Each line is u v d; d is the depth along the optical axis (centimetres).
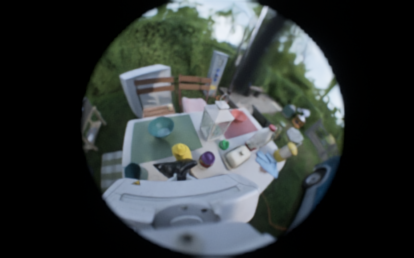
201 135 50.0
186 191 7.9
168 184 8.8
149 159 31.8
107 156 59.2
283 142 187.6
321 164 95.4
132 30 56.9
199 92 226.8
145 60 123.6
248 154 42.7
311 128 259.7
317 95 466.3
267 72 315.5
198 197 7.3
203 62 213.8
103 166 48.5
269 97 442.0
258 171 43.2
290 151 41.8
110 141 72.9
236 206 5.5
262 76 320.7
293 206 73.2
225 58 156.0
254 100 317.5
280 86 385.6
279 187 99.5
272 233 43.2
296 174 125.1
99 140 62.5
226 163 40.8
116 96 128.6
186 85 90.6
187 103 99.7
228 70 262.6
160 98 134.0
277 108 361.2
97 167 41.7
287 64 402.3
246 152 43.2
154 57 127.2
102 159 52.3
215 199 7.1
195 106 104.7
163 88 76.8
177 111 153.4
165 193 6.9
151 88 69.4
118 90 143.8
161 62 144.4
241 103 255.5
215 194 8.0
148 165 30.1
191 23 102.7
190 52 165.7
